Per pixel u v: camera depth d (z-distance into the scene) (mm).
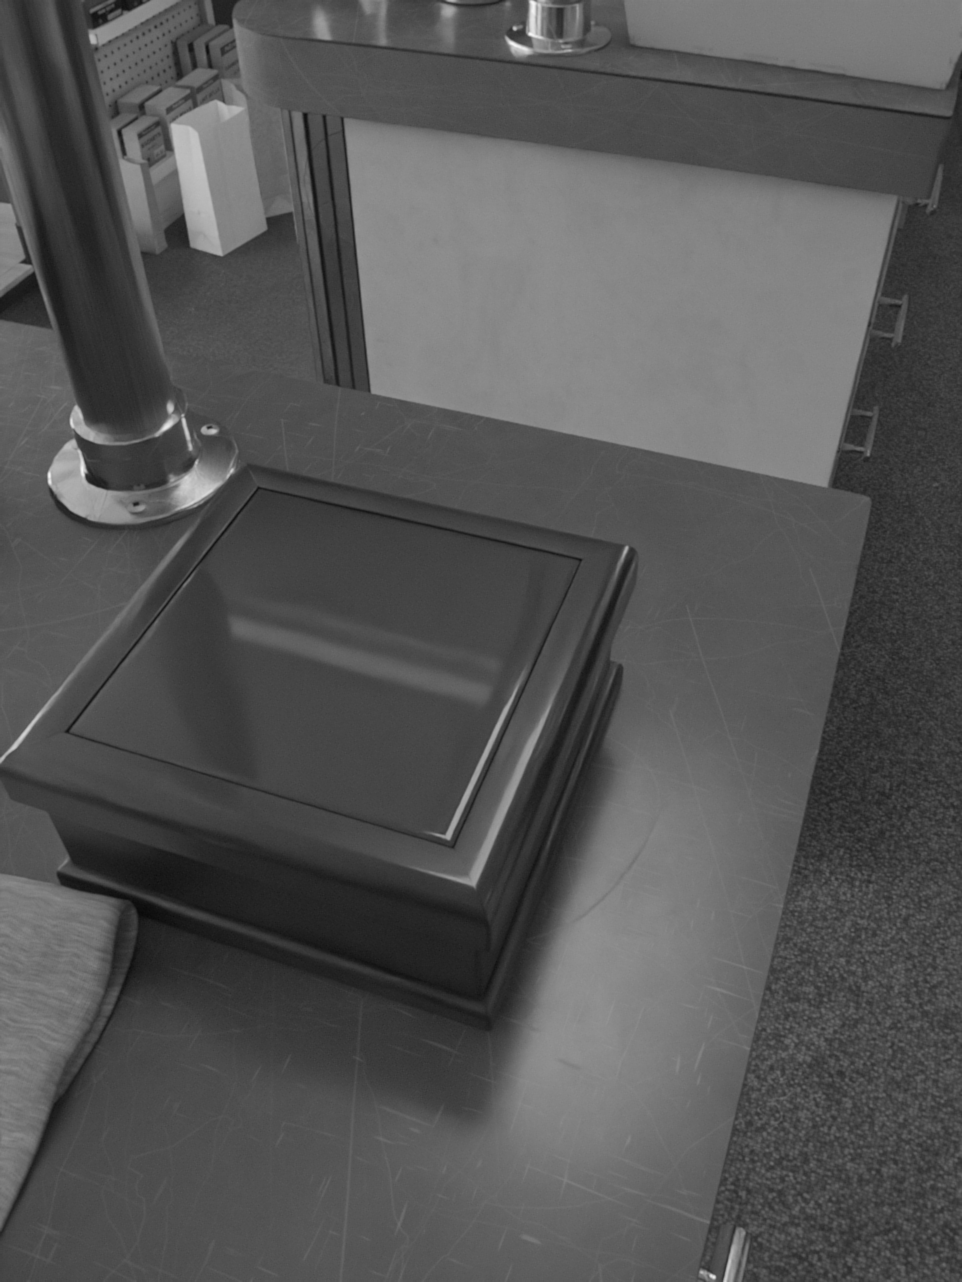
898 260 2492
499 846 271
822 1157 1165
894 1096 1208
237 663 313
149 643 319
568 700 304
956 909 1365
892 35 755
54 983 310
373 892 269
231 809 279
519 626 322
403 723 297
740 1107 1204
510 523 353
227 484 370
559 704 302
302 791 282
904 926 1351
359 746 292
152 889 323
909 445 2016
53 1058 290
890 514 1883
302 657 314
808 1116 1195
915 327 2295
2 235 2364
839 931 1348
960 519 1873
